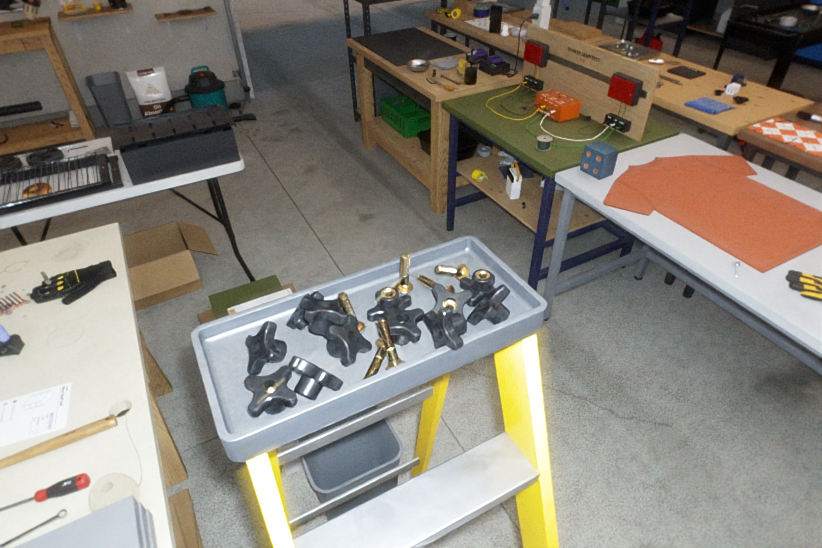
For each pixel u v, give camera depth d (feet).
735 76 8.063
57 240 6.032
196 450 6.727
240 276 9.472
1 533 3.422
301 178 12.259
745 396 7.187
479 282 2.025
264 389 1.672
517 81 9.724
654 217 5.979
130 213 11.227
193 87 14.396
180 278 8.625
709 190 6.383
